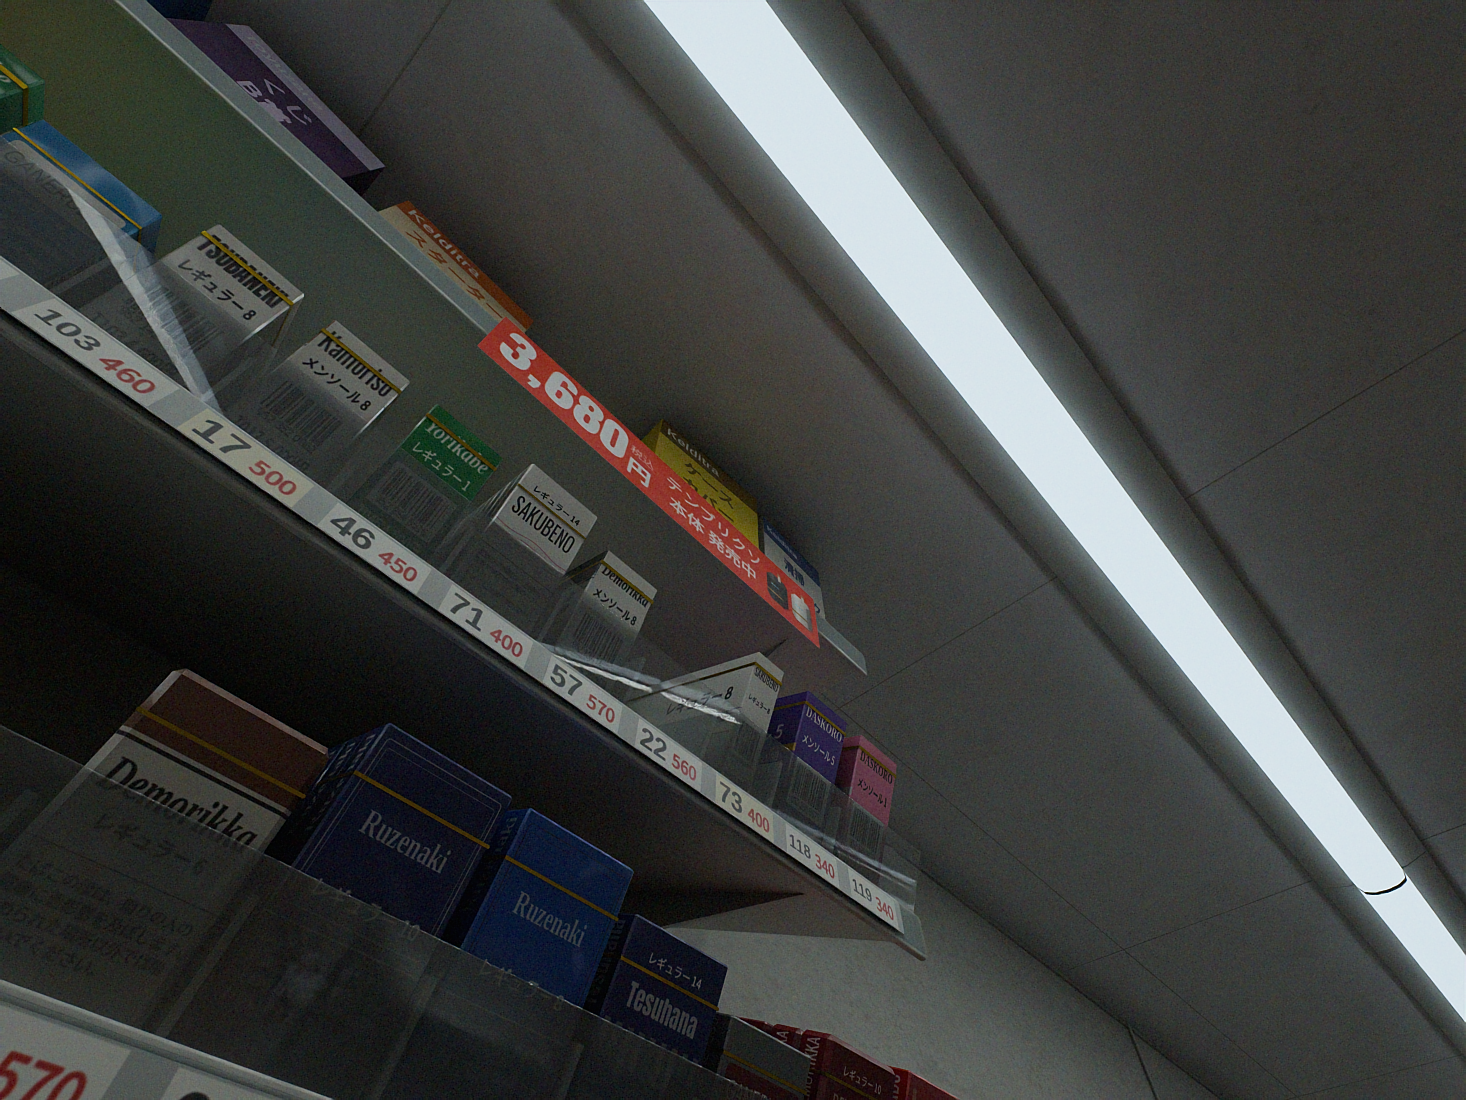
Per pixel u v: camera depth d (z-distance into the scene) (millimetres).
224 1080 191
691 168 698
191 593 435
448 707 446
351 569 326
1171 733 1104
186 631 488
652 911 606
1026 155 685
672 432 802
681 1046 292
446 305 552
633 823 502
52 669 498
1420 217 706
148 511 370
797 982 879
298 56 656
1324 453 845
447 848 257
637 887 626
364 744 261
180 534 378
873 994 978
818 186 667
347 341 380
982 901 1361
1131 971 1485
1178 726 1096
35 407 326
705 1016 303
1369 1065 1688
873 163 659
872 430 843
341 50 653
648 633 726
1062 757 1139
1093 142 678
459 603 358
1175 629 939
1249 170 688
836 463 868
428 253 634
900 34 637
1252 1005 1549
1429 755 1117
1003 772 1162
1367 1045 1635
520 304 773
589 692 392
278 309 360
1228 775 1143
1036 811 1213
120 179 509
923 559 940
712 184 705
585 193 713
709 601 702
